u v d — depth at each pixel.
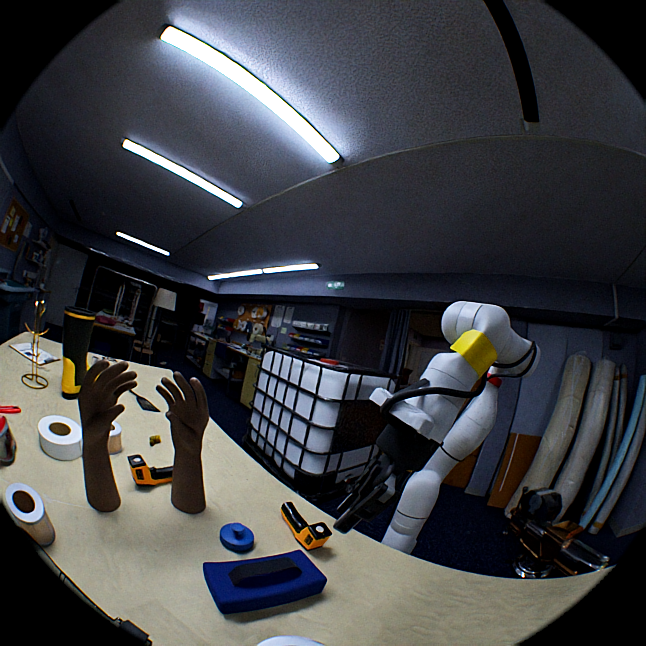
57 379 0.489
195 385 0.345
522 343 0.354
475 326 0.270
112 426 0.436
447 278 2.256
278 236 2.383
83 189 1.423
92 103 0.430
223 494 0.465
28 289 1.218
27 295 1.237
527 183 0.823
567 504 0.761
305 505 0.521
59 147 0.616
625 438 0.565
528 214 1.034
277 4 0.252
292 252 2.769
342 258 2.634
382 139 0.934
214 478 0.524
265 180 1.452
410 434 0.239
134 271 6.483
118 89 0.447
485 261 1.795
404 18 0.280
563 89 0.229
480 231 1.420
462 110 0.616
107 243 3.261
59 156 0.723
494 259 1.706
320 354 3.372
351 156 1.106
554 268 1.410
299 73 0.613
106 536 0.130
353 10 0.283
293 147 1.102
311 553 0.327
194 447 0.370
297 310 4.144
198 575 0.173
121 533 0.165
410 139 0.884
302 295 3.537
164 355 5.282
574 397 1.224
